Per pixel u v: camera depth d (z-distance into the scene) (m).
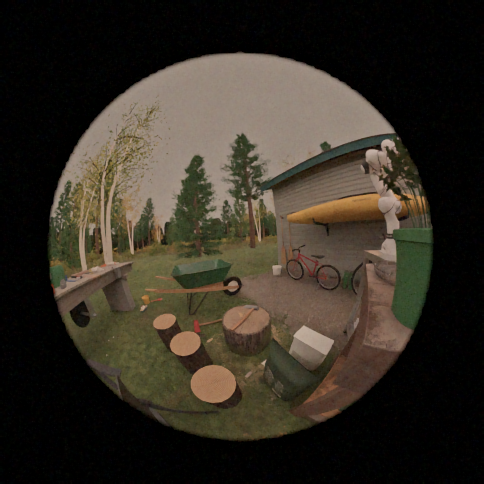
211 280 1.385
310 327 0.801
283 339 0.752
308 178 1.842
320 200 1.735
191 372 0.380
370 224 0.899
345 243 1.393
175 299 1.610
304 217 1.595
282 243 2.911
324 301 1.157
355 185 0.989
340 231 1.465
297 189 2.182
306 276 2.216
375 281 0.153
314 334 0.472
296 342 0.499
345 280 1.234
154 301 1.425
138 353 0.376
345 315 0.726
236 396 0.185
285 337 0.769
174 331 0.619
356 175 0.896
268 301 1.513
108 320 0.516
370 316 0.074
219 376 0.267
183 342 0.473
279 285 2.020
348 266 1.346
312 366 0.321
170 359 0.478
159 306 1.308
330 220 1.237
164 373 0.310
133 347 0.408
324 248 1.827
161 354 0.495
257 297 1.678
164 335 0.546
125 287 0.997
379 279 0.148
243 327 0.678
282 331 0.863
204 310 1.361
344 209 0.911
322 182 1.580
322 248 1.870
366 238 1.000
